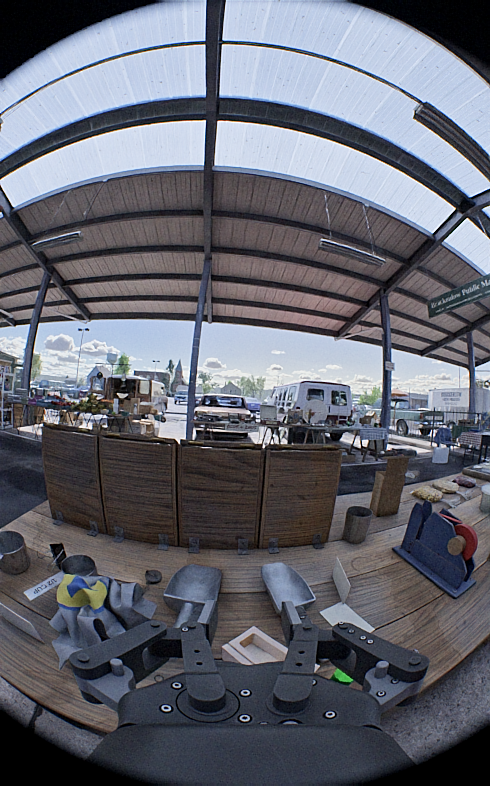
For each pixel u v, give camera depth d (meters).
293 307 7.351
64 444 0.386
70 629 0.112
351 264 5.100
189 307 7.516
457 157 1.260
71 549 0.297
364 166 2.388
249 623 0.228
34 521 0.323
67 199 2.566
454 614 0.152
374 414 8.163
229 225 4.186
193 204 3.554
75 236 2.342
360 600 0.260
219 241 4.679
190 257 5.158
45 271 4.192
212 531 0.431
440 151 1.356
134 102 1.061
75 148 1.506
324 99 1.199
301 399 6.366
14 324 6.562
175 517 0.421
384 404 5.733
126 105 1.063
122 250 4.479
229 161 2.618
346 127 1.686
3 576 0.132
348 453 4.752
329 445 0.476
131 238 4.237
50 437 0.380
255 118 1.710
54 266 4.431
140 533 0.408
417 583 0.264
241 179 3.018
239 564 0.383
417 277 4.983
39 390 9.234
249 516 0.444
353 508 0.515
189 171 2.636
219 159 2.560
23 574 0.168
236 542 0.438
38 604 0.132
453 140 0.572
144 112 1.337
